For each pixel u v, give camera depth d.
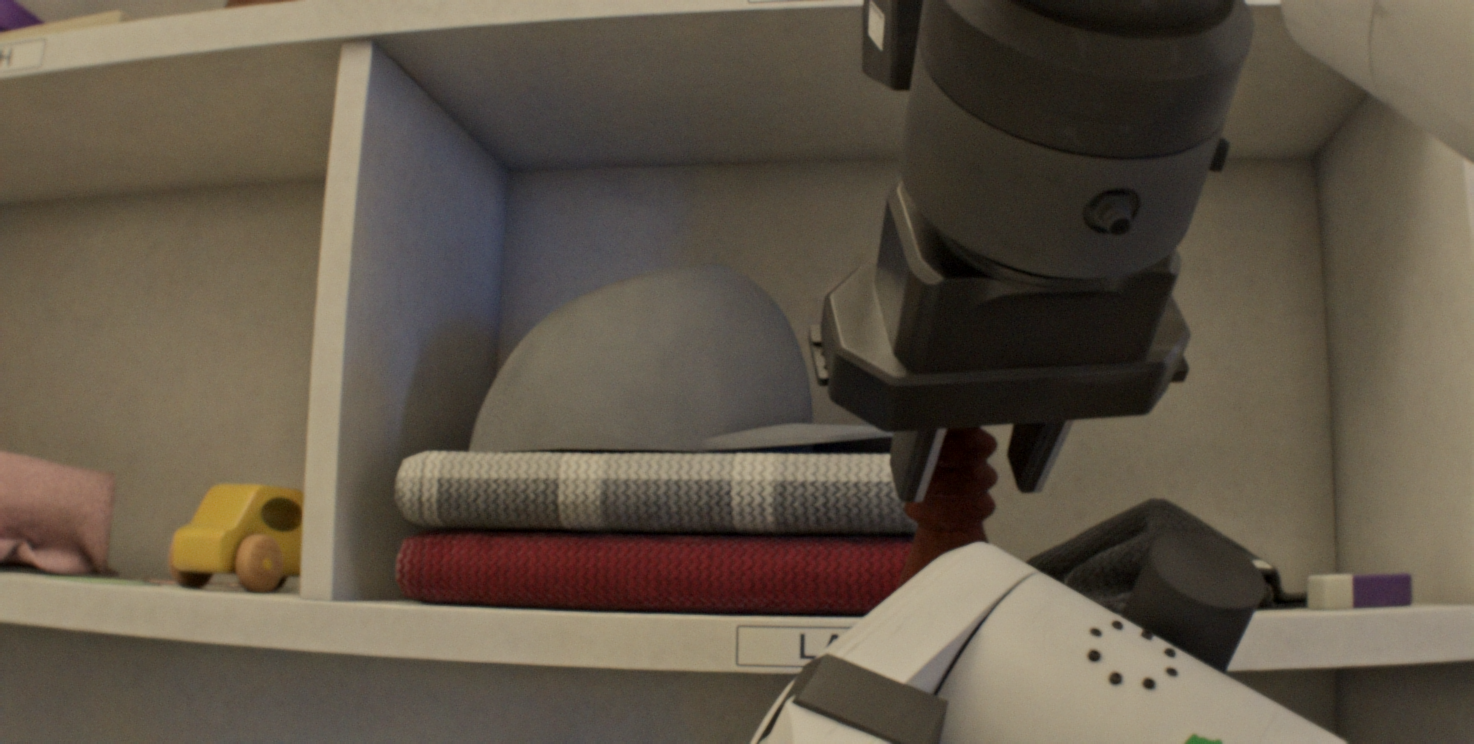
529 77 0.720
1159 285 0.379
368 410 0.662
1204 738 0.282
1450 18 0.200
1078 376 0.400
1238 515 0.794
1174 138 0.316
